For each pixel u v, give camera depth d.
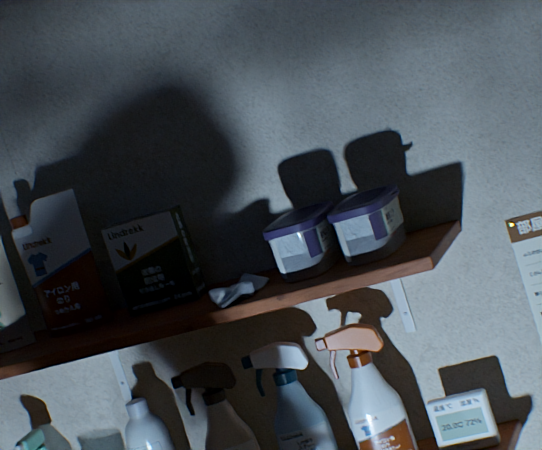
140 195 2.363
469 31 2.151
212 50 2.270
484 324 2.250
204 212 2.338
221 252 2.346
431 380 2.296
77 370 2.472
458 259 2.237
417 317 2.278
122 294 2.414
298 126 2.260
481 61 2.156
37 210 2.311
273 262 2.325
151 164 2.345
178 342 2.406
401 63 2.191
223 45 2.263
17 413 2.525
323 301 2.316
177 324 2.138
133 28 2.299
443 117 2.192
